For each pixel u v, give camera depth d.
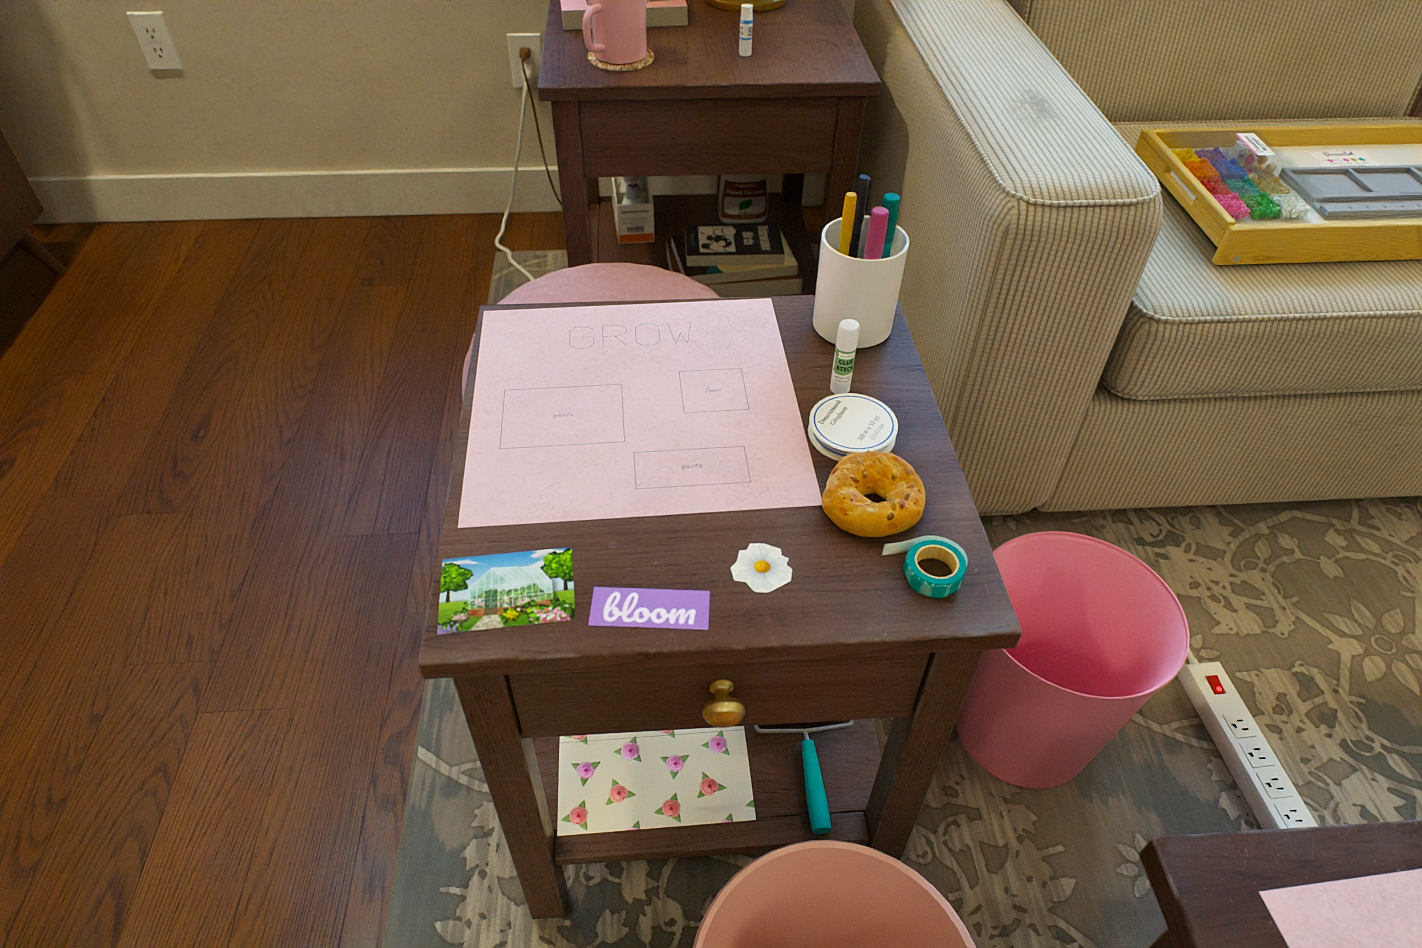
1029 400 1.271
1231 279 1.253
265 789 1.196
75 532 1.498
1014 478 1.381
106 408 1.709
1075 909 1.097
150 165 2.091
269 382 1.768
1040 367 1.230
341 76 1.983
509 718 0.759
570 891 1.104
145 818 1.167
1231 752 1.215
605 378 0.899
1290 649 1.361
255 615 1.388
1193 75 1.606
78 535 1.493
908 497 0.757
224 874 1.120
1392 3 1.555
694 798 1.030
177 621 1.378
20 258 2.055
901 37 1.465
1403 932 0.661
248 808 1.178
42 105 1.982
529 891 1.017
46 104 1.981
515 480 0.801
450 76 1.999
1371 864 0.696
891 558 0.746
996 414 1.285
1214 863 0.695
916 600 0.717
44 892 1.102
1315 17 1.560
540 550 0.746
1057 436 1.325
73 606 1.395
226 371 1.789
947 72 1.319
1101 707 1.014
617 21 1.328
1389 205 1.306
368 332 1.883
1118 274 1.132
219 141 2.064
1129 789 1.204
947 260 1.263
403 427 1.684
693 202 1.956
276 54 1.942
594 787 1.038
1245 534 1.519
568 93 1.336
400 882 1.111
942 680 0.765
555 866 0.999
